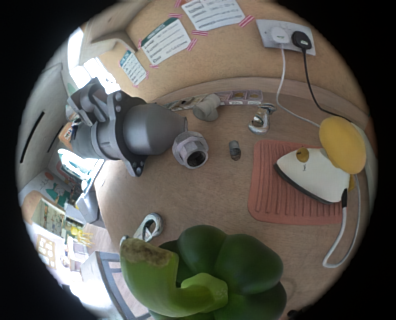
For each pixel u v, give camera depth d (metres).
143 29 0.108
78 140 0.137
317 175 0.053
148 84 0.386
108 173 0.312
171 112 0.156
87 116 0.099
